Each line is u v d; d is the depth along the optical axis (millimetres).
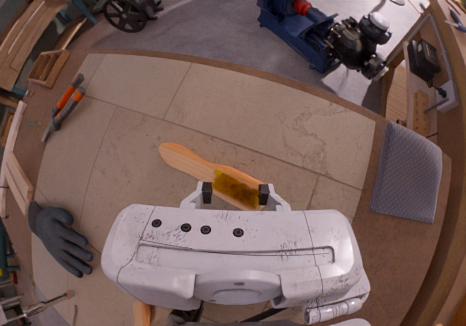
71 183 239
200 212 141
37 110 291
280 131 224
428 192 188
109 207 226
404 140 190
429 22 399
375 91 961
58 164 249
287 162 217
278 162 218
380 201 198
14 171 252
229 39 1091
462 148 279
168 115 239
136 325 181
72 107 243
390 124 198
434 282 237
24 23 512
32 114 293
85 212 228
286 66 1025
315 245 122
